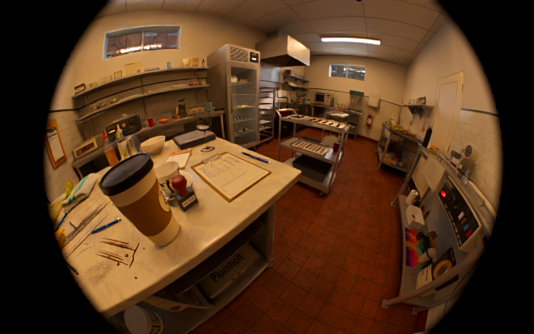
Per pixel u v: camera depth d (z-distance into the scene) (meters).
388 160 2.010
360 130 3.967
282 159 2.387
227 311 0.473
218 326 0.360
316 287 0.648
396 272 0.562
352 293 0.547
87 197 0.146
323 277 0.712
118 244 0.108
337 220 1.204
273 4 1.190
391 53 1.794
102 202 0.167
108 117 0.823
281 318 0.459
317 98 4.247
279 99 3.819
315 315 0.458
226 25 1.631
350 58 3.113
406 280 0.369
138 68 0.877
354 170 2.099
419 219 0.750
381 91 2.962
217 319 0.405
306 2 1.058
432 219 0.663
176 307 0.282
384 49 1.784
